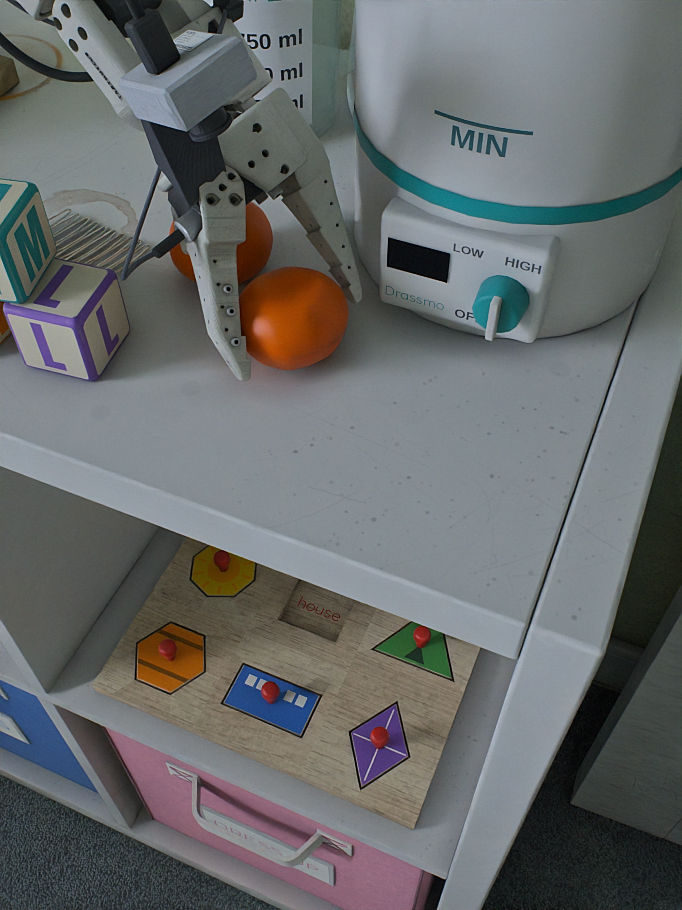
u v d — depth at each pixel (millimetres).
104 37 363
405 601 370
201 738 693
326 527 376
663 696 779
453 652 726
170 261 483
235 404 419
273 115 394
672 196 414
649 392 423
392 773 665
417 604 368
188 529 401
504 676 724
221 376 430
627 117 355
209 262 395
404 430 409
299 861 754
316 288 413
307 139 404
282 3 475
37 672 690
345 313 418
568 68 335
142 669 717
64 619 704
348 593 385
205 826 762
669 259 483
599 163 369
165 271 478
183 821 936
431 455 399
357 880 822
